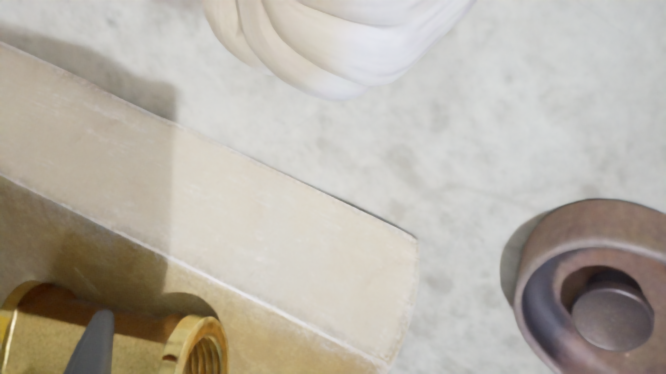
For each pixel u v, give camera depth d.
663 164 0.167
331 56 0.104
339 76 0.108
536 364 0.210
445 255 0.200
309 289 0.187
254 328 0.189
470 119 0.176
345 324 0.184
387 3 0.095
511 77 0.168
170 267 0.187
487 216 0.189
